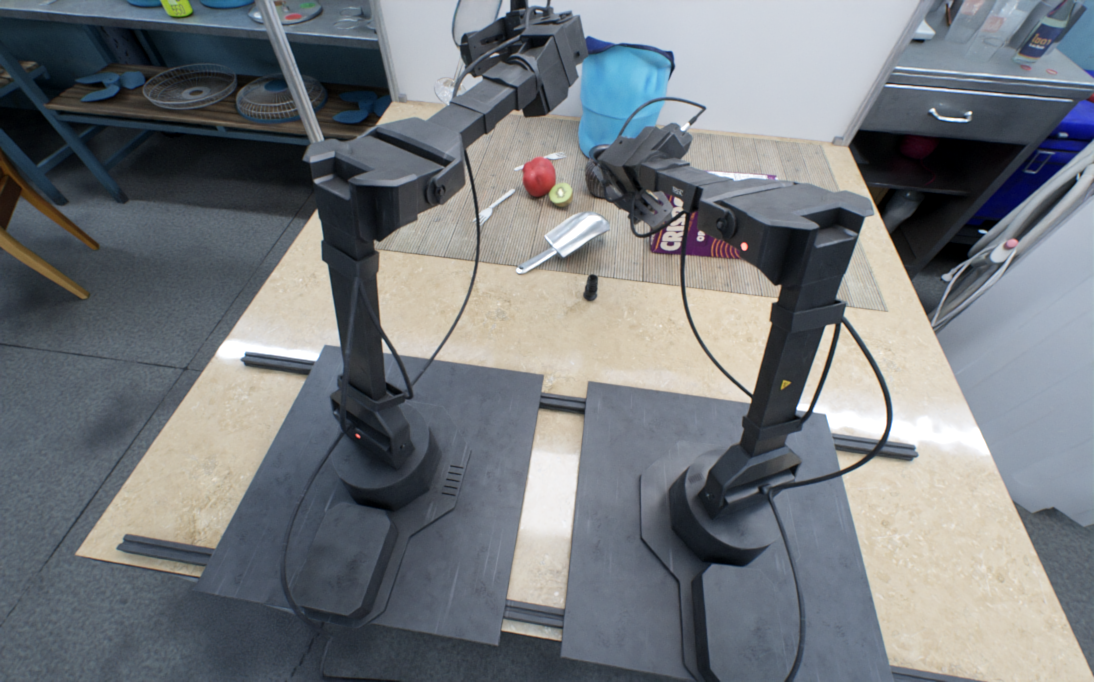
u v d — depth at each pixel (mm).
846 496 656
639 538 615
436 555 596
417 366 770
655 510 629
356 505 579
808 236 341
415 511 620
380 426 518
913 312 905
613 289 922
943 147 1761
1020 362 1209
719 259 978
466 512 630
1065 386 1168
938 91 1302
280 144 2494
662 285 932
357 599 517
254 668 1125
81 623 1171
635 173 588
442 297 898
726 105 1242
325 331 842
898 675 540
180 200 2189
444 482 645
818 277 364
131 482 669
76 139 1928
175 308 1794
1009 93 1293
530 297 904
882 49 1093
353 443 599
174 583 1230
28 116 2601
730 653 496
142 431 1486
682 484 589
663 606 568
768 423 458
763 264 365
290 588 570
